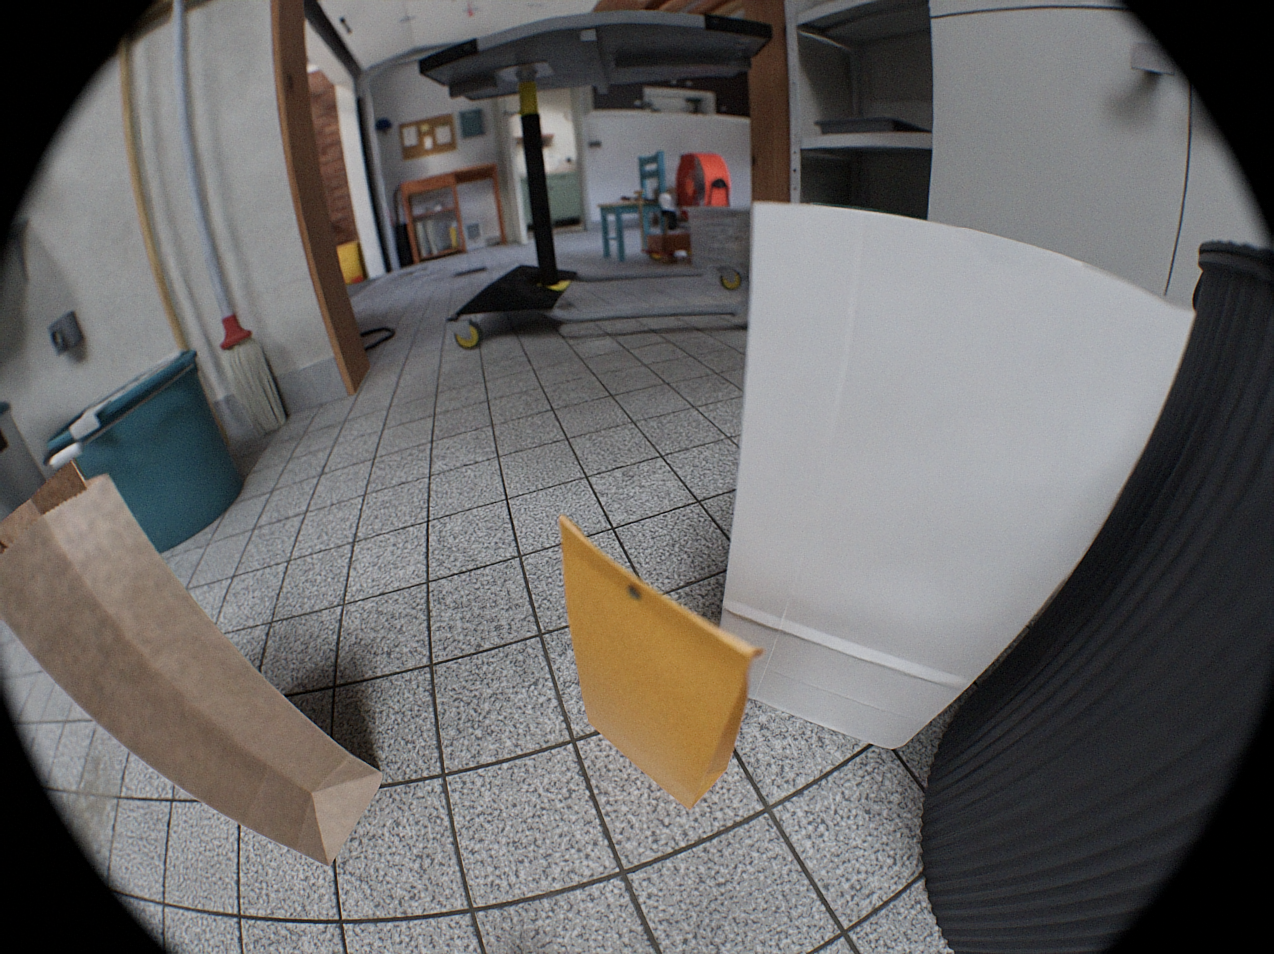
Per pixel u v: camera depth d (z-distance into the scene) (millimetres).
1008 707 157
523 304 937
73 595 74
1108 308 72
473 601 384
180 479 430
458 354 1001
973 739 180
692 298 1286
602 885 186
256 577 404
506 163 3600
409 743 264
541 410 701
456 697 301
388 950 131
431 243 3758
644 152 4248
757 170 1082
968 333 104
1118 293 68
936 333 110
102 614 89
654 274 1335
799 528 186
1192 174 131
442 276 2468
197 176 450
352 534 469
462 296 1700
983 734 172
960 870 129
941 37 331
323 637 341
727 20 566
